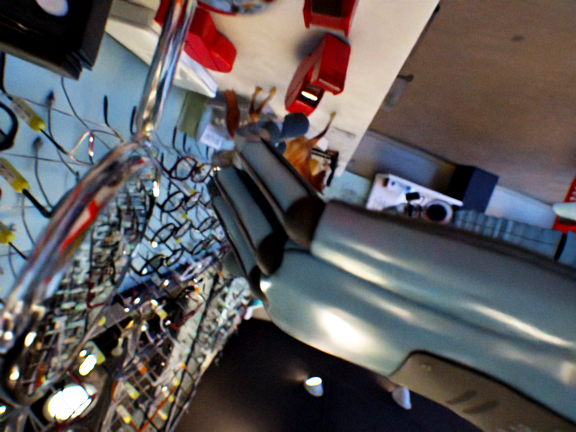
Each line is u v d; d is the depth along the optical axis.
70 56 0.238
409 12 0.197
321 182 0.441
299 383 2.235
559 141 1.851
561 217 2.228
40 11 0.208
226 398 1.849
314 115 0.537
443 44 1.302
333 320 0.085
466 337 0.071
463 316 0.070
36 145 0.357
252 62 0.383
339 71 0.248
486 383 0.071
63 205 0.129
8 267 0.381
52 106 0.363
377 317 0.078
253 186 0.115
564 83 1.298
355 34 0.243
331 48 0.250
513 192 3.434
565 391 0.063
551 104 1.485
